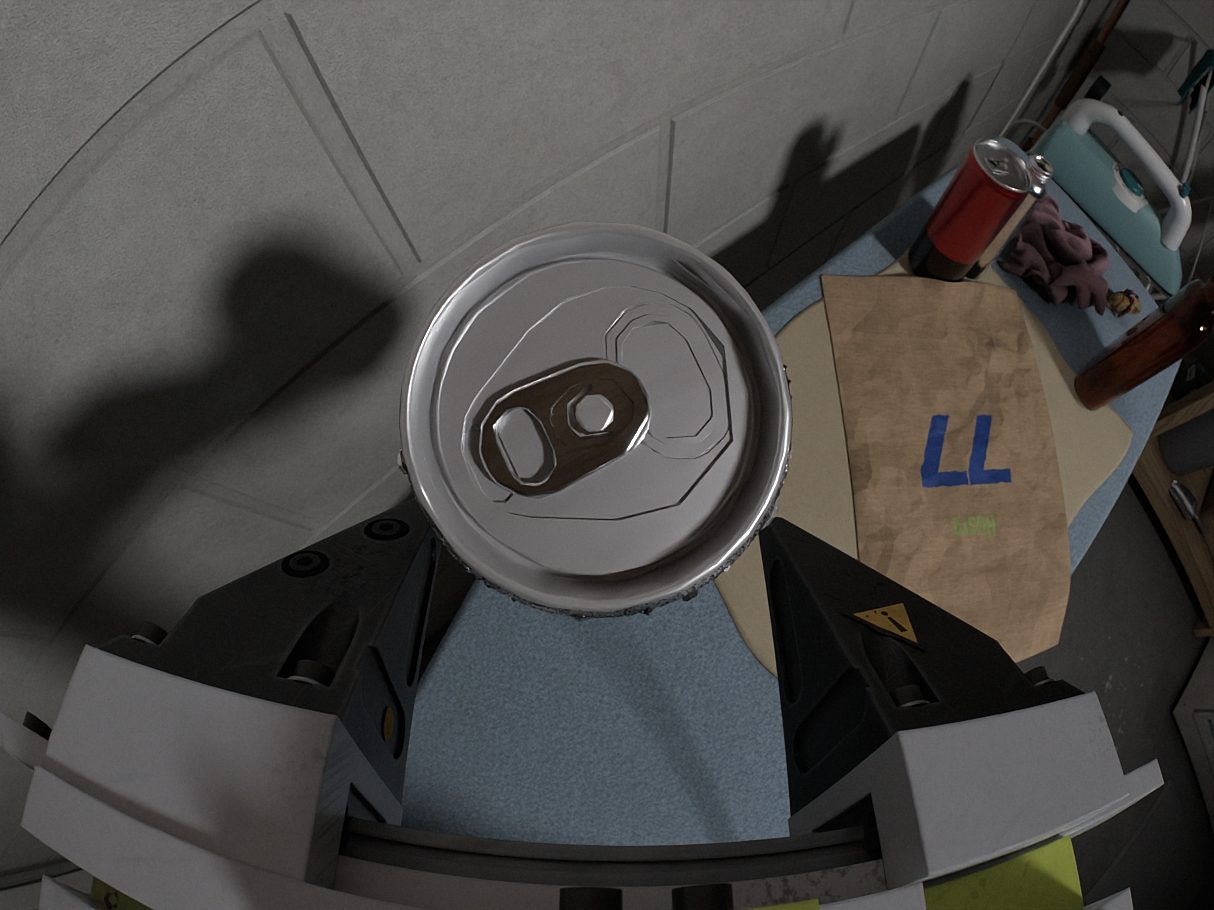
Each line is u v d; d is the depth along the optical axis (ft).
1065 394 1.461
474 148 0.929
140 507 0.966
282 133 0.639
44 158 0.367
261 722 0.178
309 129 0.667
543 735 1.297
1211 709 2.888
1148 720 3.561
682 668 1.328
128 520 0.958
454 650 1.355
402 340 1.253
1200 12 1.499
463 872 0.191
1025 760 0.189
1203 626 3.580
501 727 1.304
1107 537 4.082
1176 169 2.922
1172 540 3.703
